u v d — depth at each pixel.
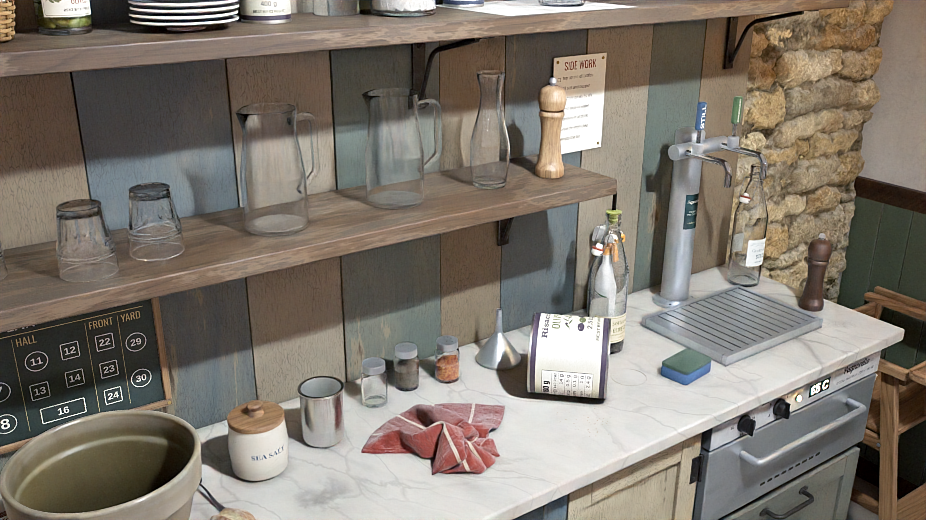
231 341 1.598
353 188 1.632
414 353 1.727
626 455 1.544
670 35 2.015
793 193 2.617
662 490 1.711
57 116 1.313
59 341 1.406
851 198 2.797
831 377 1.943
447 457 1.476
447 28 1.371
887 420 2.279
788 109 2.478
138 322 1.473
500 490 1.444
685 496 1.751
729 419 1.704
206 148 1.462
